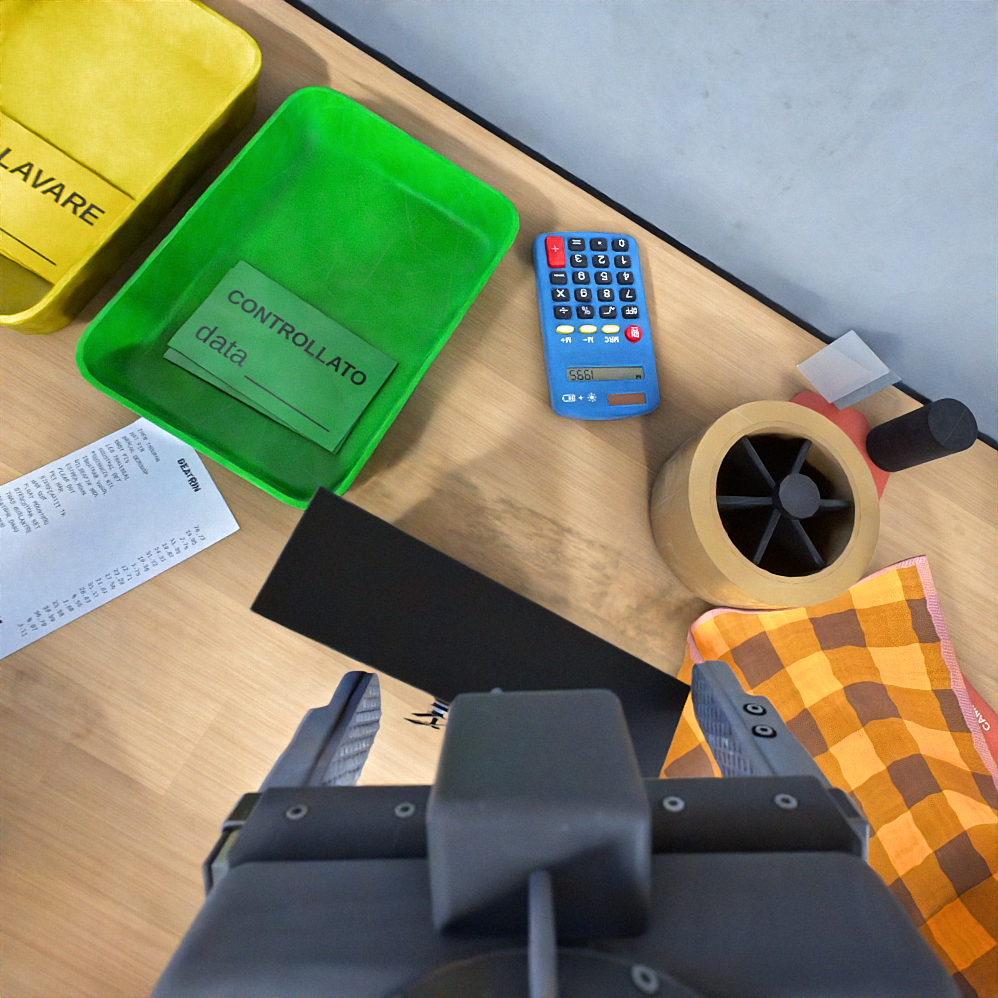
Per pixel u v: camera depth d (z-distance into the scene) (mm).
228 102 345
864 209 351
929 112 296
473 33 382
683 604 363
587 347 376
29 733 296
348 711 191
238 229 360
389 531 184
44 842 288
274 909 103
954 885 352
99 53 372
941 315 383
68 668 304
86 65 369
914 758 363
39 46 367
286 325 353
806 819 119
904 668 341
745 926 96
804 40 297
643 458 378
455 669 187
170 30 377
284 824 124
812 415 345
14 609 306
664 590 363
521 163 409
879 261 373
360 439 348
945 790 361
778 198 372
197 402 338
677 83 344
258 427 341
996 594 398
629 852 93
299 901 105
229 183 340
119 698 305
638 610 358
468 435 363
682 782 131
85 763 297
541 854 93
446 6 376
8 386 328
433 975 86
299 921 101
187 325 344
